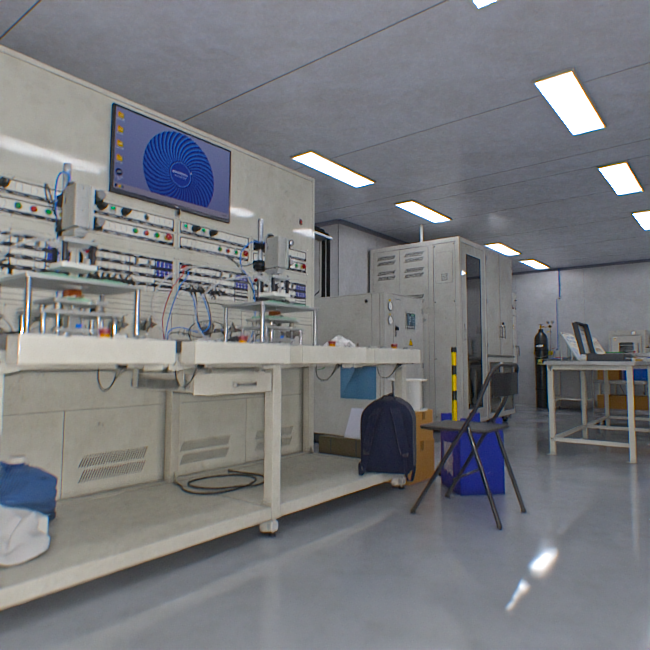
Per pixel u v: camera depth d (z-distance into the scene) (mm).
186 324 3057
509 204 5534
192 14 2513
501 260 6863
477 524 2566
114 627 1566
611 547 2253
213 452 3268
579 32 2643
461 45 2754
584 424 5408
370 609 1684
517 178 4749
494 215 5951
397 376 3330
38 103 2459
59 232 2048
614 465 4040
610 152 4154
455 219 6123
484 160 4326
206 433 3134
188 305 3075
